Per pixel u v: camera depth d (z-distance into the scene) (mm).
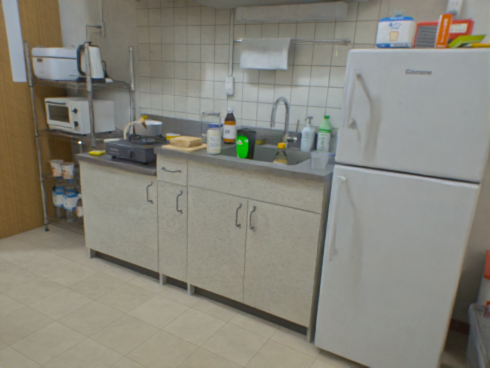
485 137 1290
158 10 2519
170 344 1847
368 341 1667
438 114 1342
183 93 2569
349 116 1435
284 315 1914
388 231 1517
